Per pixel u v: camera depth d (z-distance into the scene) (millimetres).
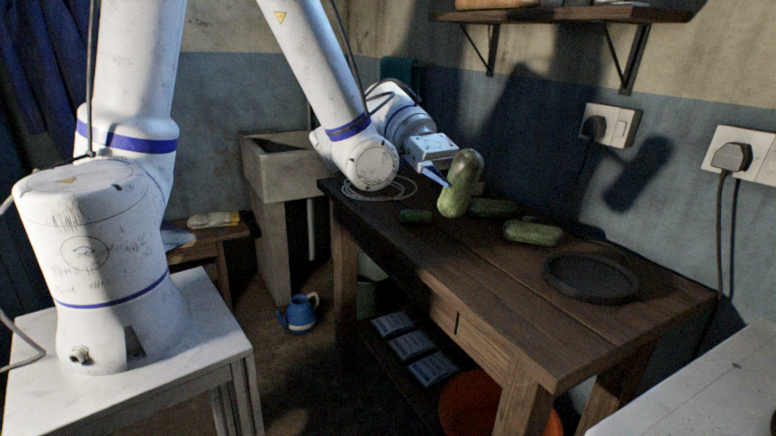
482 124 1342
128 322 599
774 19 687
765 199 740
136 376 601
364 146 676
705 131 802
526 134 1191
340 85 644
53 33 1406
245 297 2125
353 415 1490
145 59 643
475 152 676
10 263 1373
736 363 621
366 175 700
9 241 1347
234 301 2090
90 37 568
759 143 708
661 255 919
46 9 1371
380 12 1763
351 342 1610
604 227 1029
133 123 664
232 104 1934
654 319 730
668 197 884
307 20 587
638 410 535
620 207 983
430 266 872
